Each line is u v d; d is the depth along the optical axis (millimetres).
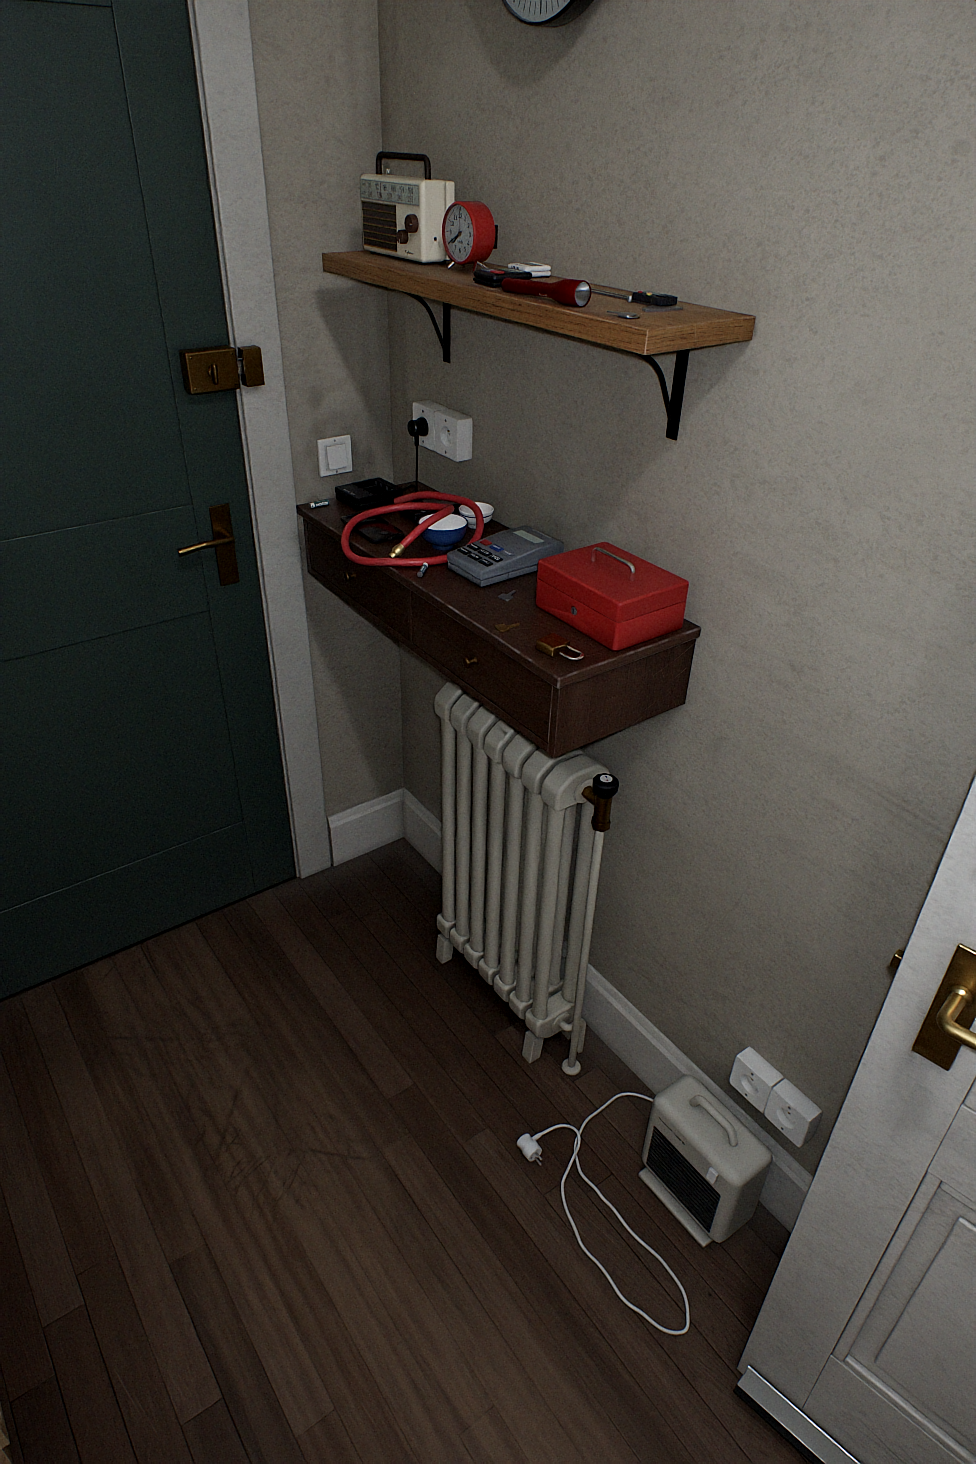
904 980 1004
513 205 1527
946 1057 1000
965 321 1006
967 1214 1092
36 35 1402
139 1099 1980
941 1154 1066
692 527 1427
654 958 1881
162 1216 1771
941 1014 928
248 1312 1632
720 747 1529
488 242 1470
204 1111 1959
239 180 1641
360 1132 1925
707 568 1428
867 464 1154
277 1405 1515
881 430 1125
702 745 1563
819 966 1501
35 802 2001
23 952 2159
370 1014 2180
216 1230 1750
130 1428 1484
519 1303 1653
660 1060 1954
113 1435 1476
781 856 1493
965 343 1014
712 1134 1680
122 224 1586
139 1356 1571
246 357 1769
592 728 1443
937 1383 1237
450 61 1542
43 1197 1797
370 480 1961
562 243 1463
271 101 1625
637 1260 1720
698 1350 1595
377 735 2490
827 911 1448
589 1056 2094
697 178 1225
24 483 1688
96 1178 1831
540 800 1725
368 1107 1975
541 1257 1721
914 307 1046
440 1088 2017
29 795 1985
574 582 1419
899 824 1285
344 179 1759
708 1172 1655
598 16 1272
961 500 1072
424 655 1665
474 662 1521
